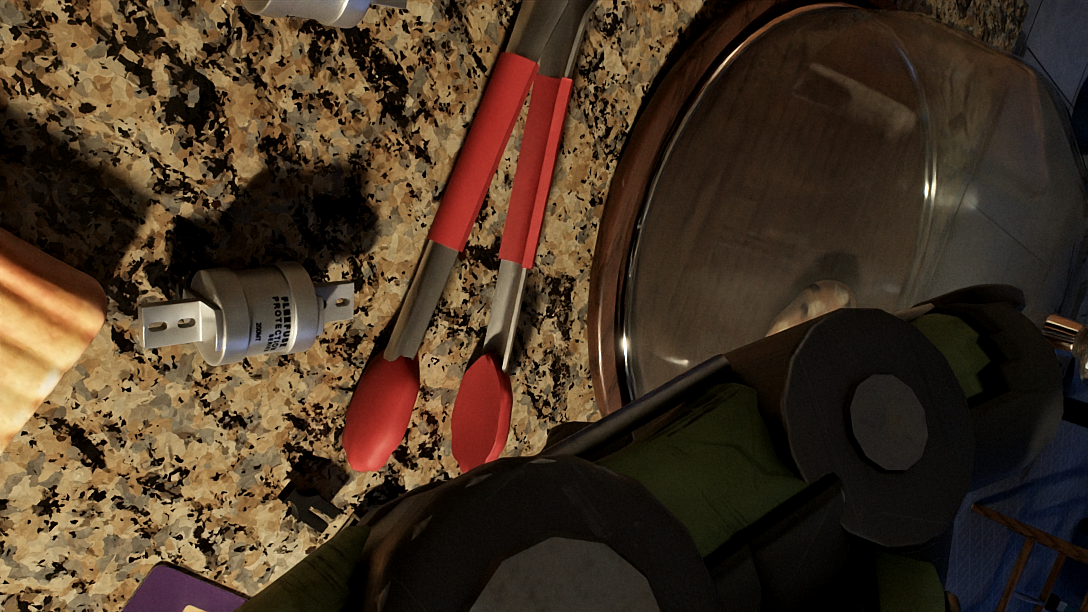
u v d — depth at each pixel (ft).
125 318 0.886
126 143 0.842
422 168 1.057
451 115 1.062
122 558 0.953
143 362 0.909
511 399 1.129
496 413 1.125
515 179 1.116
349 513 1.128
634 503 0.182
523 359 1.247
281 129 0.934
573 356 1.309
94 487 0.913
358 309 1.054
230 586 1.047
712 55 1.235
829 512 0.207
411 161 1.044
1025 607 11.725
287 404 1.029
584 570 0.172
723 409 0.223
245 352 0.882
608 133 1.231
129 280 0.878
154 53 0.836
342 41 0.950
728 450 0.213
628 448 0.224
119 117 0.832
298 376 1.028
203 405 0.963
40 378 0.781
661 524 0.183
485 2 1.049
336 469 1.097
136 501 0.945
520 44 1.024
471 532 0.168
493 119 1.021
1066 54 7.913
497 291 1.144
